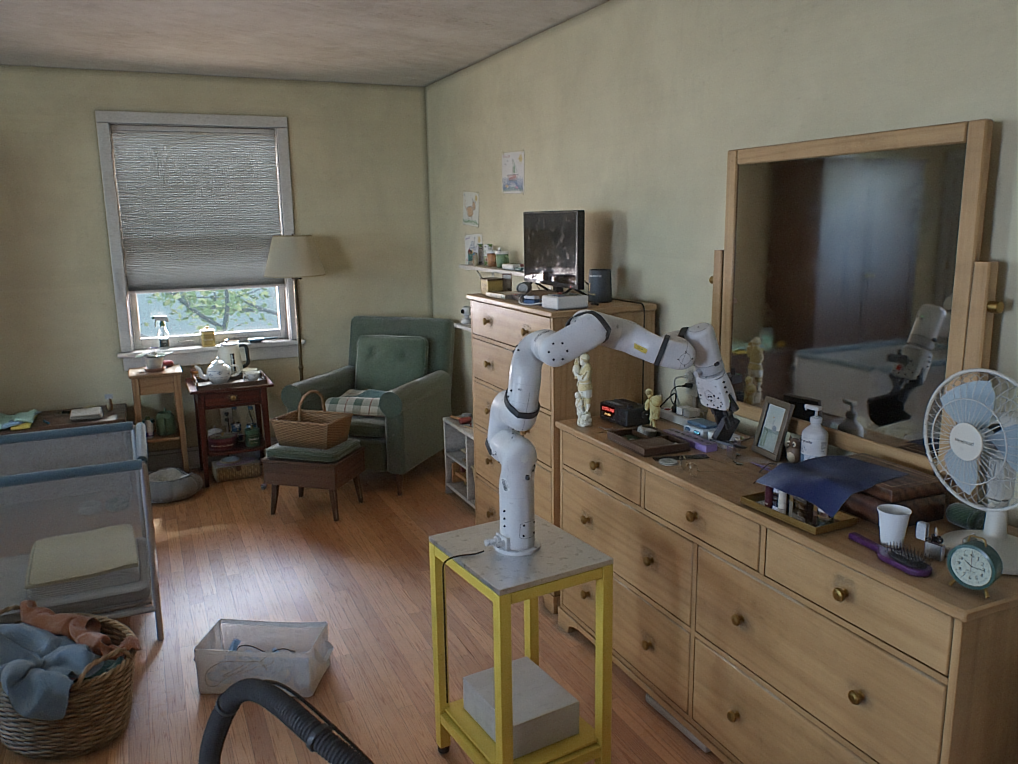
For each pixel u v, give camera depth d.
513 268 4.121
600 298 3.253
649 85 3.144
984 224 1.961
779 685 2.027
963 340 1.953
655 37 3.081
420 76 5.041
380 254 5.512
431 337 5.150
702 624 2.299
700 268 2.965
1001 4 1.874
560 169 3.852
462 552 2.172
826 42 2.344
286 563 3.752
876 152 2.138
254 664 2.787
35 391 4.795
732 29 2.694
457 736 2.273
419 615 3.239
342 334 5.498
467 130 4.847
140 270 4.934
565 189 3.826
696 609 2.318
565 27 3.686
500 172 4.474
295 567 3.707
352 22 3.635
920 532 1.770
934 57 2.040
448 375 5.094
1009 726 1.667
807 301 2.408
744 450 2.579
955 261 1.961
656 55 3.086
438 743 2.399
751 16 2.609
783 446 2.506
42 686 2.267
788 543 1.951
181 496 4.587
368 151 5.361
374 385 5.183
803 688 1.950
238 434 5.097
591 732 2.248
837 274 2.295
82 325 4.838
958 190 1.937
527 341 2.131
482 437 3.758
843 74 2.300
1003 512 1.724
